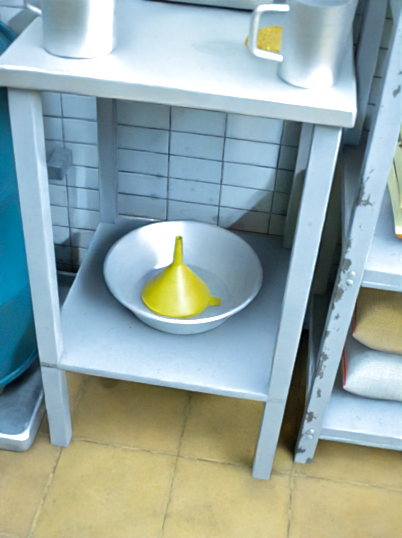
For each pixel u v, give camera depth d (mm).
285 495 1185
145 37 854
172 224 1269
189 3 953
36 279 989
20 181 886
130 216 1424
